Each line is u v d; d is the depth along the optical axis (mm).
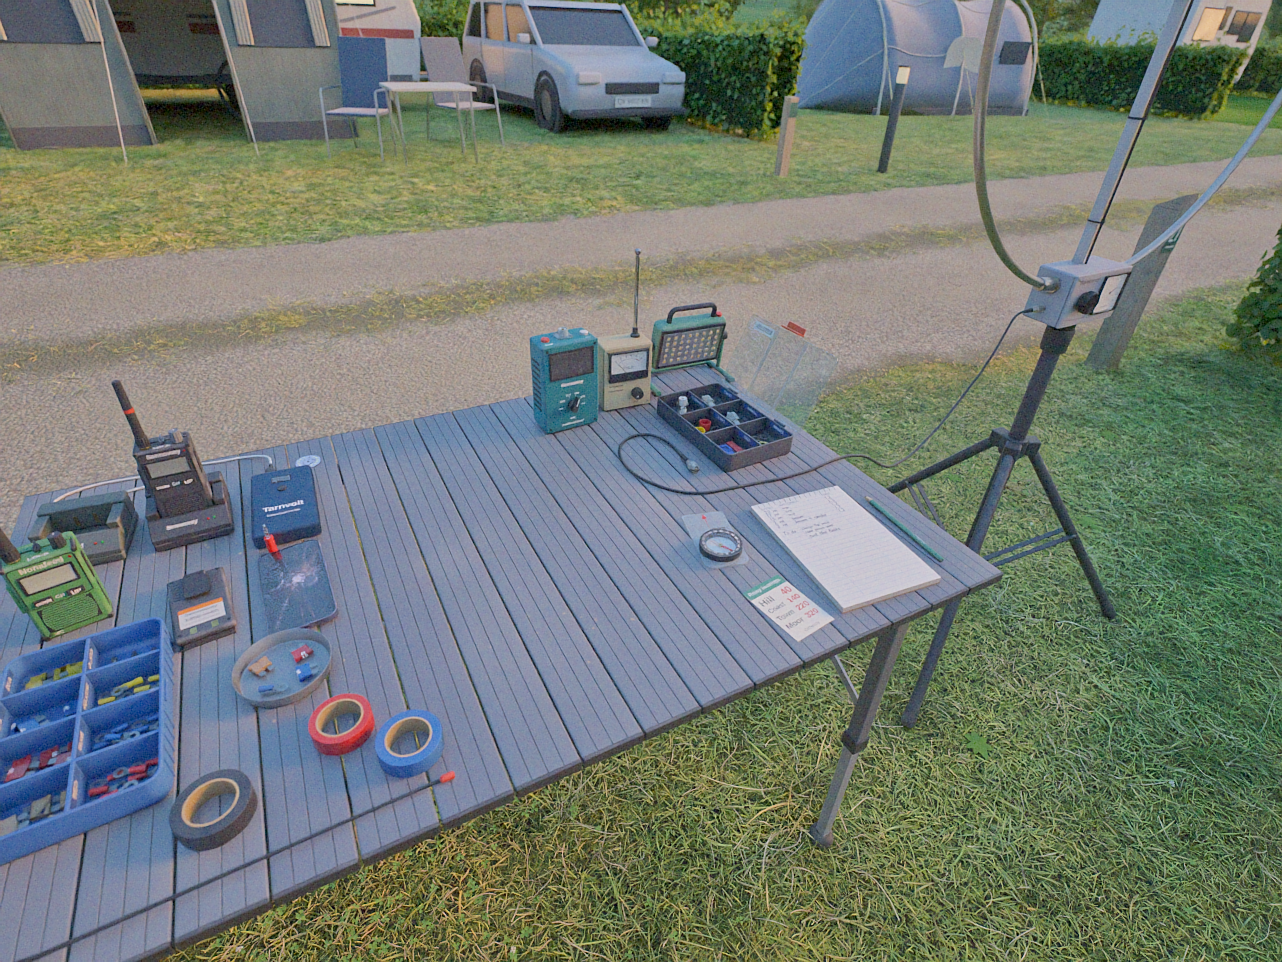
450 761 609
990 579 838
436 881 1197
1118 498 2264
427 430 1090
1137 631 1748
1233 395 2958
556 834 1270
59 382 2671
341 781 590
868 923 1162
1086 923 1175
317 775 594
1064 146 9447
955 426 2633
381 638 726
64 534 699
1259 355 3162
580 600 784
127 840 543
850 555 853
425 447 1049
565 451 1051
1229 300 4019
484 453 1038
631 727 645
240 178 5940
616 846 1258
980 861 1258
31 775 552
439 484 966
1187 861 1261
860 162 7627
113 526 811
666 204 5623
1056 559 1992
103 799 537
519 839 1263
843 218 5456
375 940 1093
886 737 1471
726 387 1255
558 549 857
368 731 623
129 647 697
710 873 1224
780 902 1186
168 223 4617
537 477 989
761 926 1155
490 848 1247
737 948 1120
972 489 2283
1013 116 12692
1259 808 1337
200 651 704
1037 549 1654
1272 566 1985
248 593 784
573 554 850
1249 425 2725
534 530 887
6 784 545
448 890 1185
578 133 8837
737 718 1499
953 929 1161
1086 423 2694
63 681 630
